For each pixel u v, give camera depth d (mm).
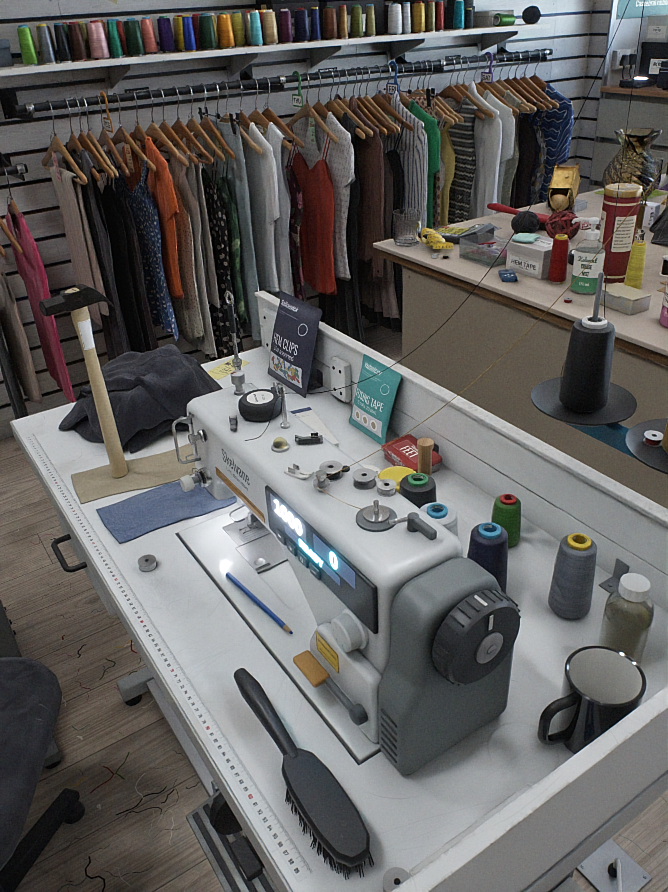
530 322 1739
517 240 1812
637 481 1622
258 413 913
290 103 3006
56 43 2274
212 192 2588
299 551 798
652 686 827
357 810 681
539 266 1779
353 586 711
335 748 778
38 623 2026
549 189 2269
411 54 3222
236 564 1036
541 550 1037
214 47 2525
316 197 2885
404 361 2229
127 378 1326
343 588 734
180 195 2513
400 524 733
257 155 2601
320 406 1432
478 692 739
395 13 2853
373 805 720
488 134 3072
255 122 2682
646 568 930
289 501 794
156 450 1318
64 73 2506
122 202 2437
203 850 1370
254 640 915
